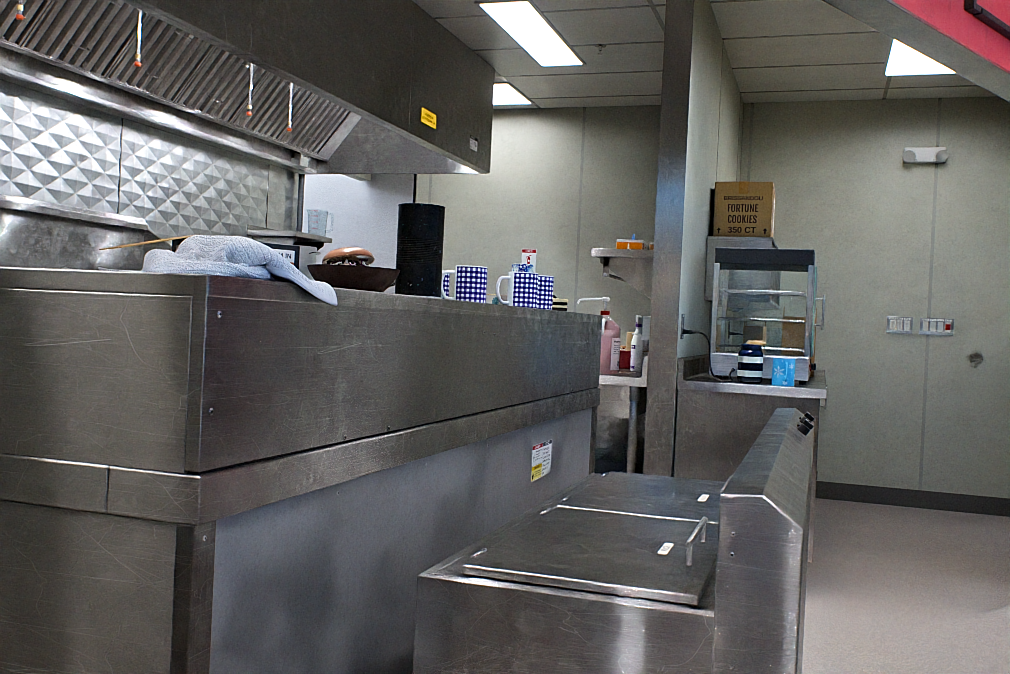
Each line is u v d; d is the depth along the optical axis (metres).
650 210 6.970
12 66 4.090
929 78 5.923
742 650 1.151
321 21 4.060
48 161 4.484
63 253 4.433
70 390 1.216
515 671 1.502
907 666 3.261
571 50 5.645
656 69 6.013
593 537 1.815
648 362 4.251
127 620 1.187
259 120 5.638
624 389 4.426
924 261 6.398
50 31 4.081
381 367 1.623
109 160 4.857
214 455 1.185
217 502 1.187
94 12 4.177
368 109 4.508
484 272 2.393
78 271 1.214
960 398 6.324
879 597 4.121
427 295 2.004
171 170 5.321
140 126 5.069
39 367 1.232
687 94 4.206
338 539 1.529
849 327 6.541
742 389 4.156
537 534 1.818
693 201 4.509
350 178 7.770
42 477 1.225
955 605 4.052
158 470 1.175
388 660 1.734
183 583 1.161
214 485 1.180
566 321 2.778
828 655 3.336
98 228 4.638
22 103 4.325
